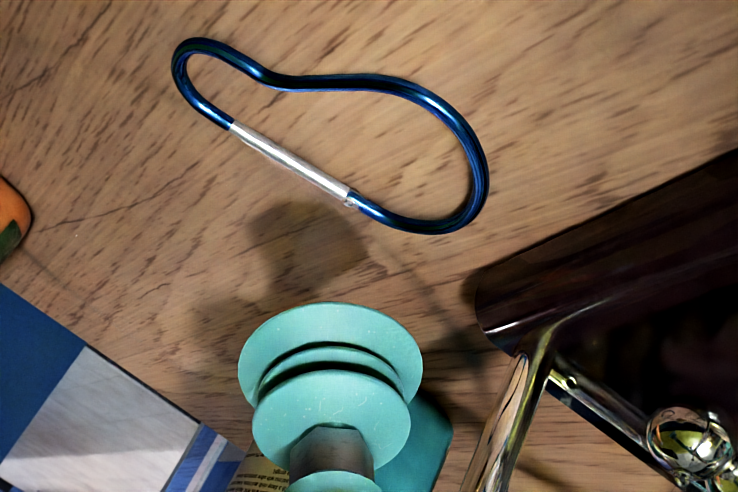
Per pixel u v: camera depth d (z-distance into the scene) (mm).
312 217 248
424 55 177
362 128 205
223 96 219
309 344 139
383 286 263
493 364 273
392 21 173
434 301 257
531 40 162
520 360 213
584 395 219
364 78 185
